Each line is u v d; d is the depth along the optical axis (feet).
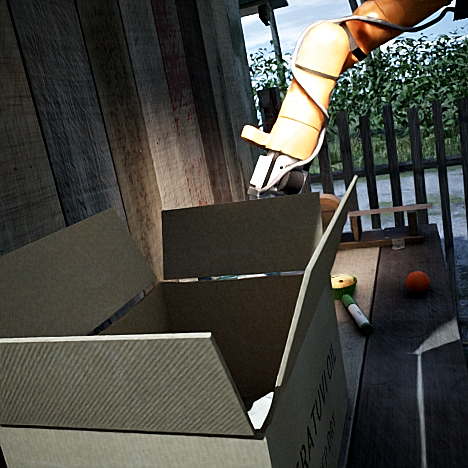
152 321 2.194
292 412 1.333
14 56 2.432
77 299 1.837
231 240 2.213
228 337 2.270
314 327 1.685
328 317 1.931
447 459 1.745
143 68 3.619
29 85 2.526
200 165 4.418
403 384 2.220
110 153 3.148
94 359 1.058
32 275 1.718
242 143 5.550
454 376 2.207
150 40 3.760
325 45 2.485
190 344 0.955
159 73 3.846
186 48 4.367
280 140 2.597
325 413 1.715
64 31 2.813
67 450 1.315
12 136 2.371
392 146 5.854
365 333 2.718
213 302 2.243
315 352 1.659
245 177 5.537
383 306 3.028
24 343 1.080
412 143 5.782
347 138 5.989
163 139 3.806
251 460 1.142
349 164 6.065
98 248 2.063
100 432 1.261
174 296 2.297
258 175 2.694
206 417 1.101
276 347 2.207
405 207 4.169
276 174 2.598
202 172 4.445
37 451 1.352
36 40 2.591
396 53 38.680
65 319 1.748
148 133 3.598
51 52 2.692
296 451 1.336
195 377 1.017
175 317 2.327
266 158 2.672
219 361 0.967
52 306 1.727
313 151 2.662
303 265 2.090
